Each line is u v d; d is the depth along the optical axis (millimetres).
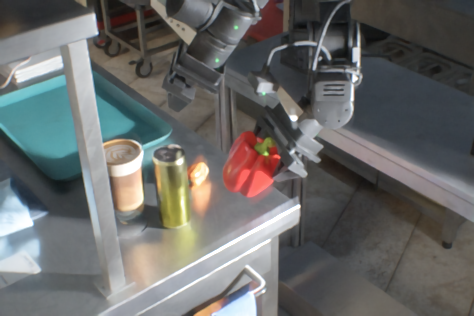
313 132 1049
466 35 2012
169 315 1058
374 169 2565
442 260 2318
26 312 964
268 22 2944
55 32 747
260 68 1594
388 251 2362
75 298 985
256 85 968
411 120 1385
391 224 2482
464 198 1189
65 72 808
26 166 1268
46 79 1558
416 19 2139
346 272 1929
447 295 2183
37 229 1116
